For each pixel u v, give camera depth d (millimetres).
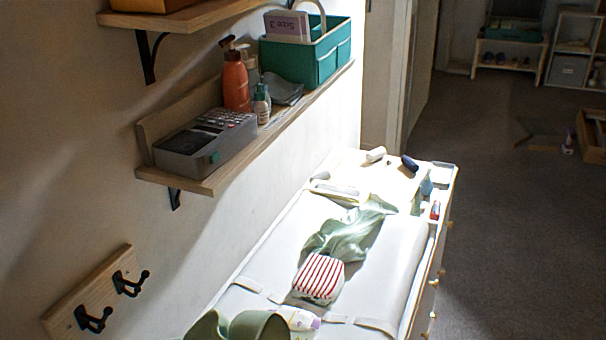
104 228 822
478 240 2697
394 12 3016
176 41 911
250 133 933
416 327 1290
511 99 4508
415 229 1265
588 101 4420
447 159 3526
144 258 941
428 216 1479
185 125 912
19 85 626
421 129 3985
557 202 3002
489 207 2976
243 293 1081
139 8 691
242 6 780
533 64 4901
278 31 1144
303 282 1085
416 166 1696
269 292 1098
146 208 919
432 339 2106
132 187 871
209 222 1150
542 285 2373
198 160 801
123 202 855
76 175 744
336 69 1306
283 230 1279
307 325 957
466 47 5342
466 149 3655
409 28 3019
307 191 1524
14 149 636
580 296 2300
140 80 839
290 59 1167
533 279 2412
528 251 2601
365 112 3473
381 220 1327
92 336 842
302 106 1105
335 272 1112
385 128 3468
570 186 3159
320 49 1166
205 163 815
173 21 663
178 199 993
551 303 2267
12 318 680
